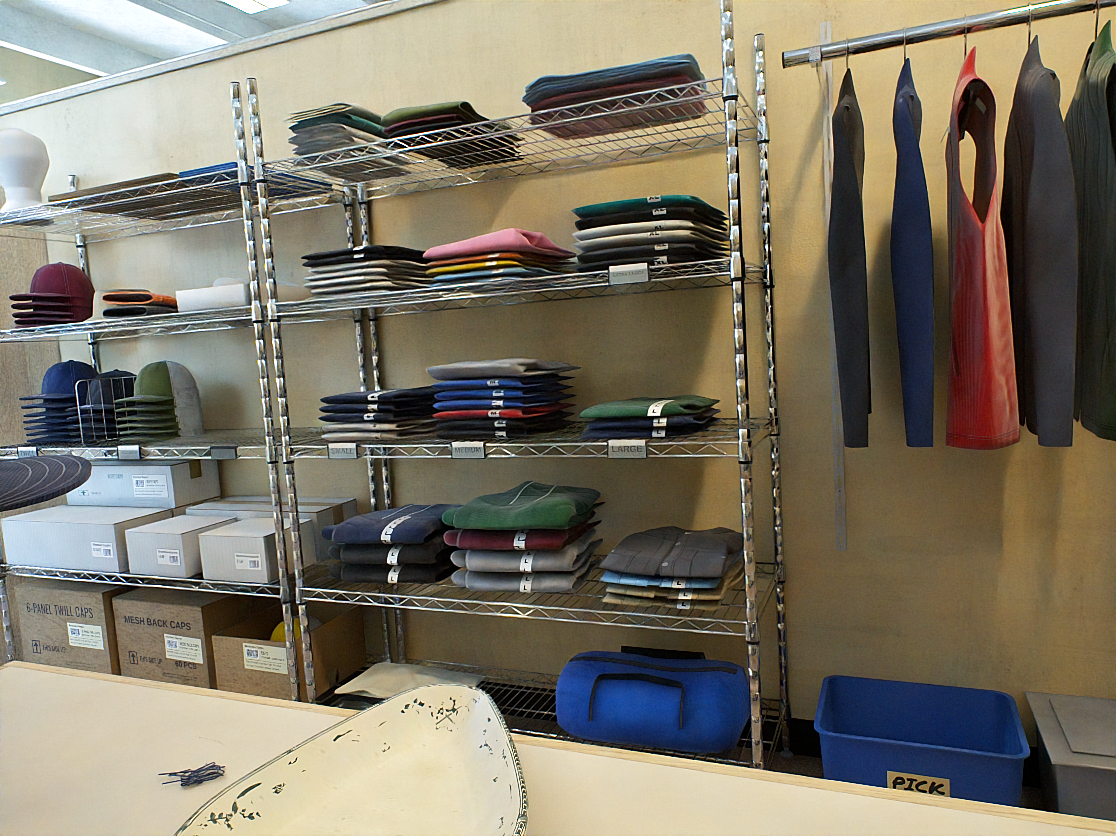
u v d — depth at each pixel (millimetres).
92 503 2751
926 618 1970
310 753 407
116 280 2899
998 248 1359
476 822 366
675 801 396
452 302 2378
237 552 2231
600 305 2202
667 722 1855
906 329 1408
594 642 2326
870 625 2023
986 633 1922
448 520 1997
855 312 1425
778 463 2039
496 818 355
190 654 2401
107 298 2338
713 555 1803
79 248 2914
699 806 391
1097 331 1416
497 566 1949
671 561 1799
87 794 438
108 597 2527
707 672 1943
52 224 2663
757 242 2022
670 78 1717
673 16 2038
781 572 2063
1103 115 1336
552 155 2205
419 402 2155
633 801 398
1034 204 1322
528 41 2195
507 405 1906
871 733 2008
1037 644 1882
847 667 2057
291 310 2322
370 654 2633
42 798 437
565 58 2160
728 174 1593
